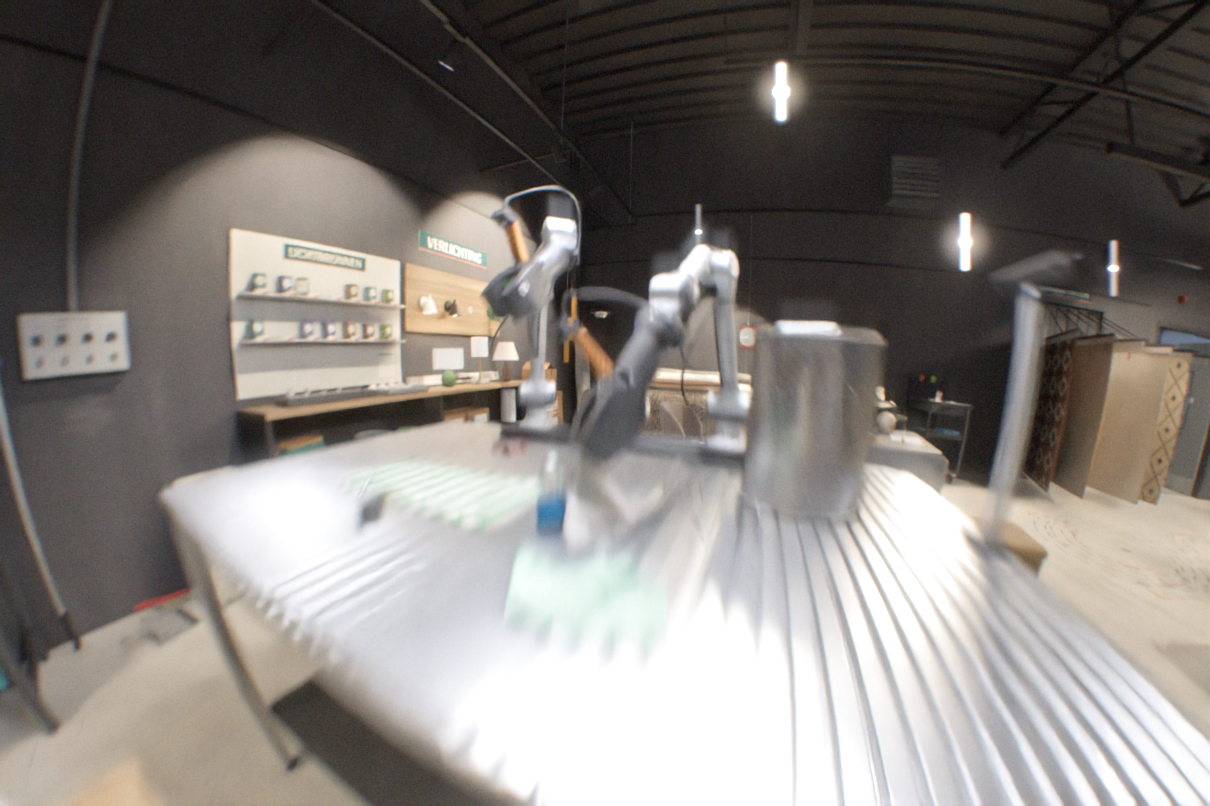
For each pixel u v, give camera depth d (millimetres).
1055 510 2619
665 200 4799
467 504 610
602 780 189
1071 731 155
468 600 365
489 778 229
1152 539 1784
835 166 3891
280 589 337
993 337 3578
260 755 768
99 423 1017
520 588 373
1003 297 3425
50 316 756
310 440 1860
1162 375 1945
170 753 658
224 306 1497
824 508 558
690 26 2628
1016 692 206
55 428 847
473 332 3457
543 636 324
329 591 353
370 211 2225
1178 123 1377
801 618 340
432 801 616
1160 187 2084
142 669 890
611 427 536
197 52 967
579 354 5523
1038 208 2971
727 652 301
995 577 367
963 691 219
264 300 1686
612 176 4981
